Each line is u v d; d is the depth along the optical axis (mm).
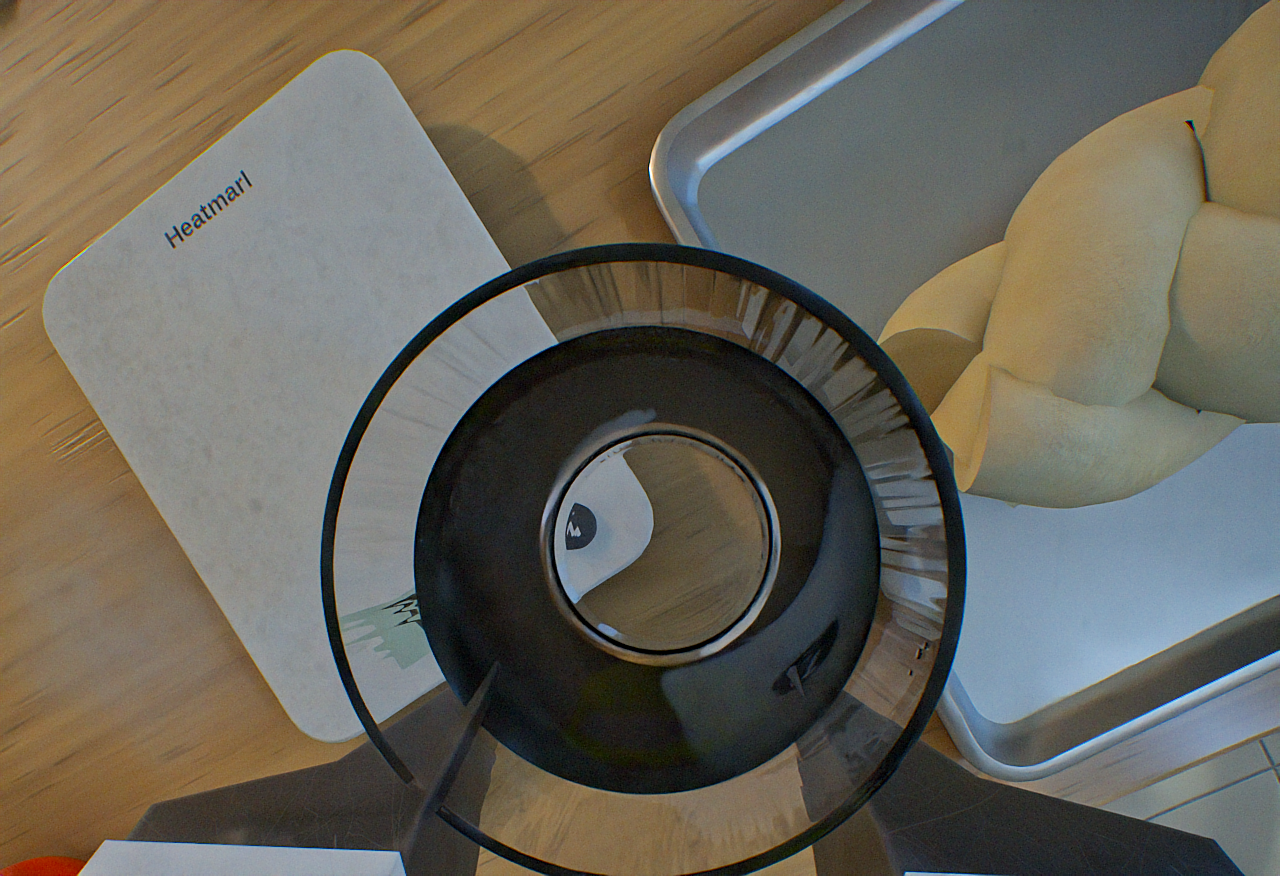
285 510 272
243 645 279
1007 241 210
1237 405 194
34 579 306
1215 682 238
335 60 255
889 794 90
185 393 272
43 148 290
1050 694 260
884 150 251
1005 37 244
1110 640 256
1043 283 189
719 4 255
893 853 80
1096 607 256
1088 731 247
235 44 277
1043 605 258
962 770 95
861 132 252
